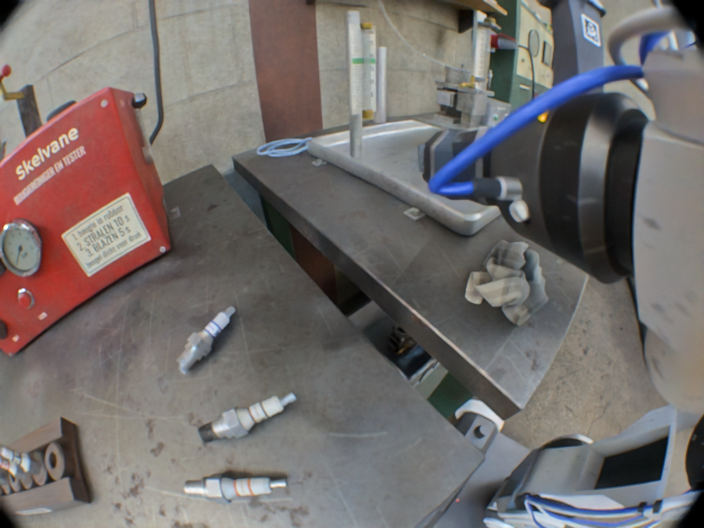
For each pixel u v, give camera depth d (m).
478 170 0.138
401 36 0.610
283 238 0.730
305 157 0.517
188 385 0.182
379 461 0.143
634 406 0.658
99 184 0.190
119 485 0.101
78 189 0.173
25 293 0.151
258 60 0.464
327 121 0.686
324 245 0.335
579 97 0.060
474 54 0.616
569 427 0.740
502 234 0.314
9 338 0.135
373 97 0.403
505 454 0.627
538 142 0.080
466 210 0.347
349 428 0.162
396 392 0.181
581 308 1.214
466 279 0.259
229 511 0.111
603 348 0.983
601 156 0.052
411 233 0.317
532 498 0.224
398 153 0.509
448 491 0.121
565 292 0.235
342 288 1.212
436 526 0.486
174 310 0.240
